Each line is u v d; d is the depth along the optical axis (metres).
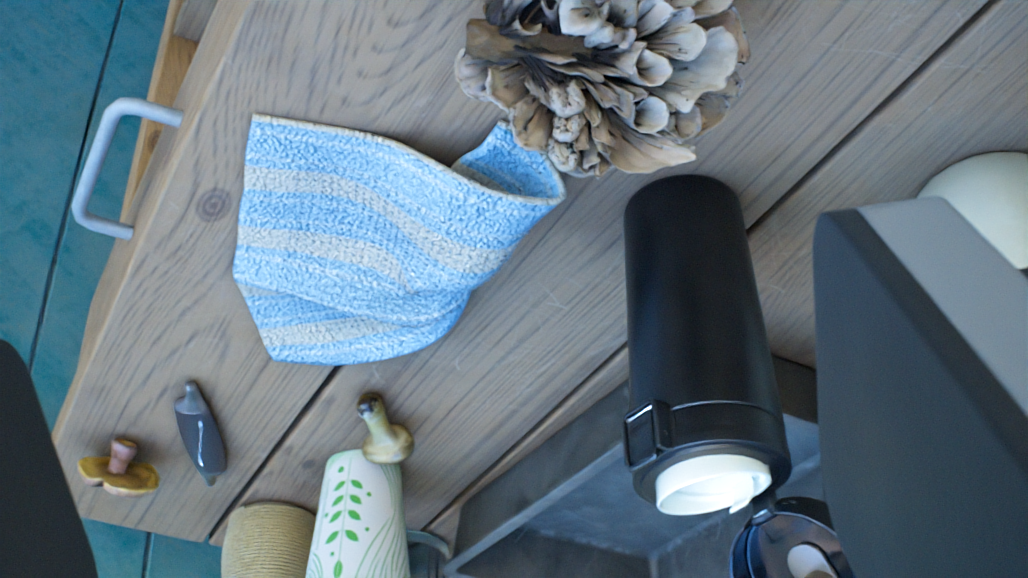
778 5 0.535
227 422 0.828
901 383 0.058
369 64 0.561
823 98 0.583
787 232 0.668
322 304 0.711
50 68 1.337
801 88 0.578
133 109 0.695
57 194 1.267
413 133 0.599
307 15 0.536
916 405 0.056
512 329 0.741
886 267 0.060
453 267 0.620
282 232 0.655
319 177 0.621
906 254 0.061
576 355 0.765
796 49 0.557
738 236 0.613
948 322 0.054
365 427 0.835
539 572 0.946
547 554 0.956
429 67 0.563
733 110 0.590
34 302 1.190
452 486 0.910
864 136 0.606
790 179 0.632
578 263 0.688
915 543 0.059
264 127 0.588
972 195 0.600
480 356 0.764
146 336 0.741
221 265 0.683
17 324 1.167
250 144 0.598
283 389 0.793
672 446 0.537
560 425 0.837
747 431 0.536
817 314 0.073
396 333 0.729
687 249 0.596
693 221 0.606
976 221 0.592
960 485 0.051
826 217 0.068
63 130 1.310
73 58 1.364
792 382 0.756
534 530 0.957
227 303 0.714
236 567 0.894
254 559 0.891
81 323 1.215
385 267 0.668
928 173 0.629
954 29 0.546
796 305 0.726
